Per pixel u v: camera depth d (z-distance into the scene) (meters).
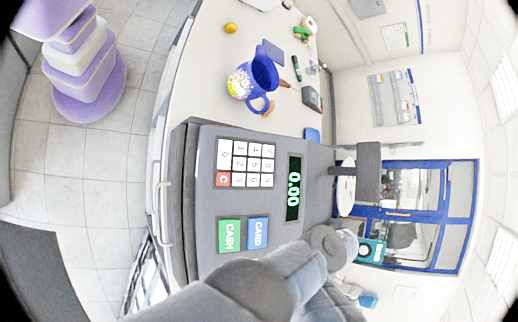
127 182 0.878
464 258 1.017
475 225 1.003
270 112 0.510
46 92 0.378
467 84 1.189
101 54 0.427
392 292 1.775
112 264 0.699
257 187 0.288
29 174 0.301
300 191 0.329
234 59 0.436
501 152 0.594
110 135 0.795
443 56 1.452
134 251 0.847
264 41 0.509
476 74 0.898
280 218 0.307
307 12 1.690
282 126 0.580
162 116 0.685
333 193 3.134
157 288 0.515
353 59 2.560
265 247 0.289
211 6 0.365
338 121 3.055
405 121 2.086
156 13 0.899
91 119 0.643
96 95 0.583
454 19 0.721
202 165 0.253
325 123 2.907
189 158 0.256
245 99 0.401
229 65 0.424
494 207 0.650
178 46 0.708
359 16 1.473
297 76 0.648
